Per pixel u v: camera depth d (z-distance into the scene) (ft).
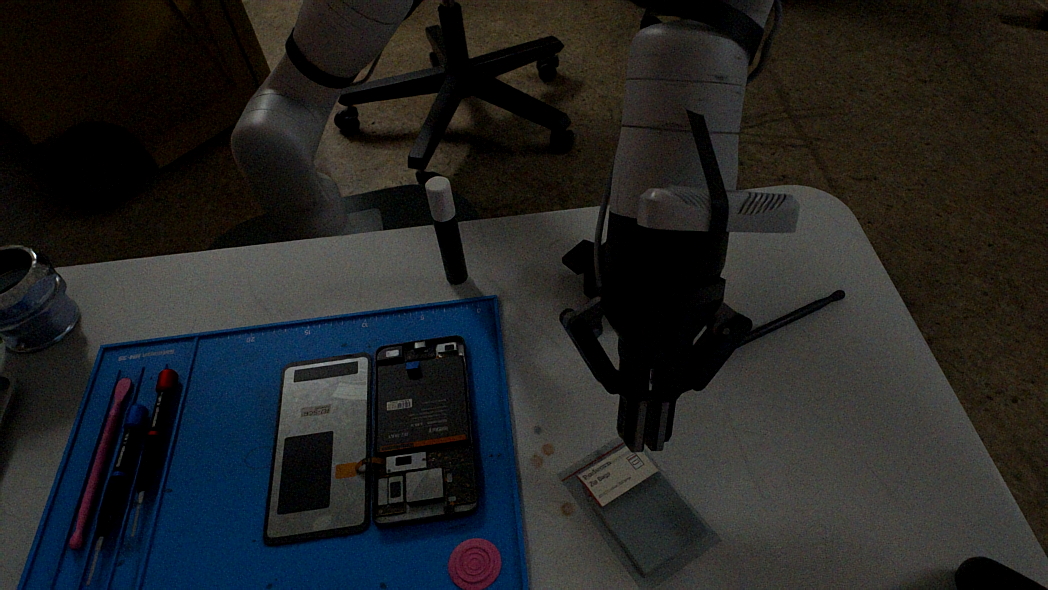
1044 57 6.120
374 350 1.997
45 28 4.814
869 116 5.769
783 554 1.572
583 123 5.962
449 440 1.773
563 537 1.630
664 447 1.757
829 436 1.746
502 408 1.849
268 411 1.891
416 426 1.806
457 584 1.566
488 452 1.771
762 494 1.663
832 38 6.522
